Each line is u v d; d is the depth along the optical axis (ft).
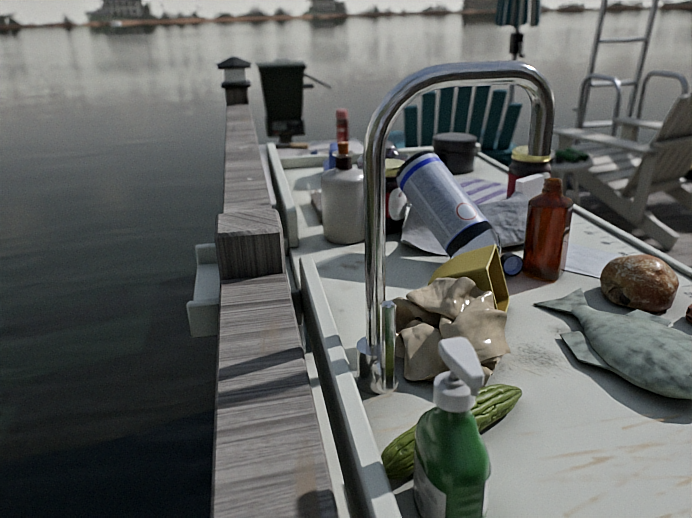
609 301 2.624
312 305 2.199
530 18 11.611
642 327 2.178
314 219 3.771
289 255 3.285
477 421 1.745
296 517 1.276
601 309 2.557
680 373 1.913
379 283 1.901
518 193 3.348
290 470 1.408
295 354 1.885
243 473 1.403
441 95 9.168
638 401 1.960
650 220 10.633
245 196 3.535
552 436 1.812
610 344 2.143
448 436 1.360
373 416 1.925
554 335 2.367
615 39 14.222
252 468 1.417
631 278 2.507
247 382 1.749
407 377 2.093
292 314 2.136
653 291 2.459
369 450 1.455
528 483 1.637
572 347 2.235
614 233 3.380
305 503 1.304
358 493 1.440
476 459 1.345
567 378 2.092
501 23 11.719
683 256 10.201
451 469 1.335
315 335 2.174
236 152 4.669
